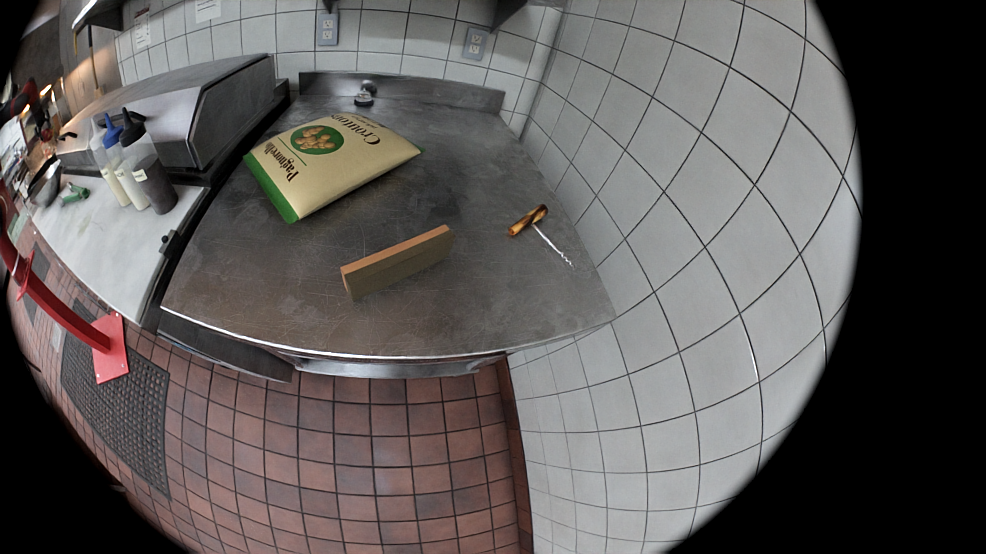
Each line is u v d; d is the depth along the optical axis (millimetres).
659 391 222
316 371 649
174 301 192
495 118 802
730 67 144
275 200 337
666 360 245
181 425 321
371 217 386
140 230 227
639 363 309
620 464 180
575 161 655
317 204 344
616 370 363
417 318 274
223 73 350
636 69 390
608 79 491
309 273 292
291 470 414
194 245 266
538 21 659
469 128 696
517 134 992
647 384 261
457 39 714
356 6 604
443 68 786
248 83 441
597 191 559
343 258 320
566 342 575
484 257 361
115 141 164
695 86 240
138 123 183
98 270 129
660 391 220
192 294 212
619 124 474
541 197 501
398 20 655
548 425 499
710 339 165
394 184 455
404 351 240
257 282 261
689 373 176
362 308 272
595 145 568
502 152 620
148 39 407
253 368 436
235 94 399
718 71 174
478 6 631
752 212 137
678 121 300
